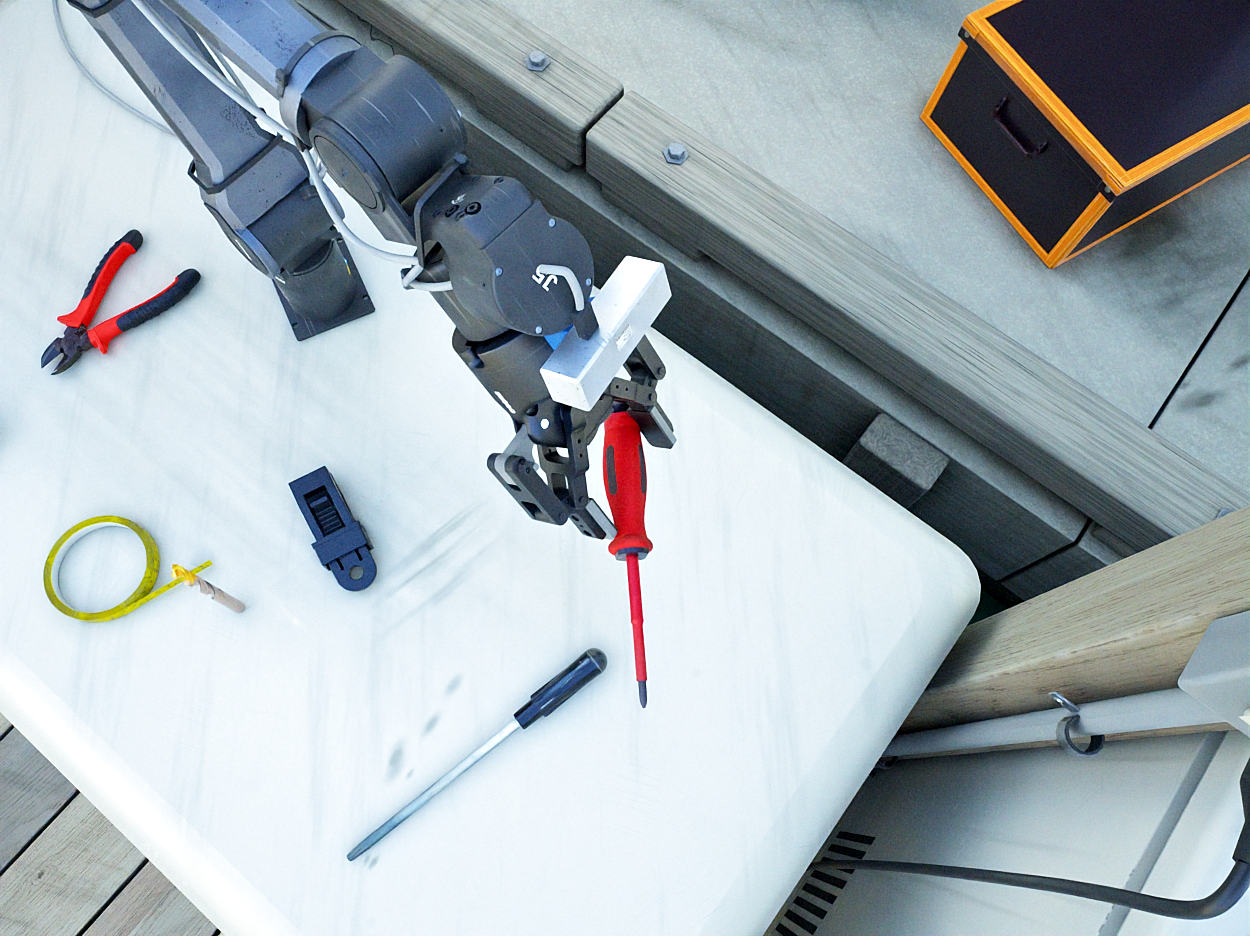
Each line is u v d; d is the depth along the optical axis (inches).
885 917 34.32
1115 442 53.39
